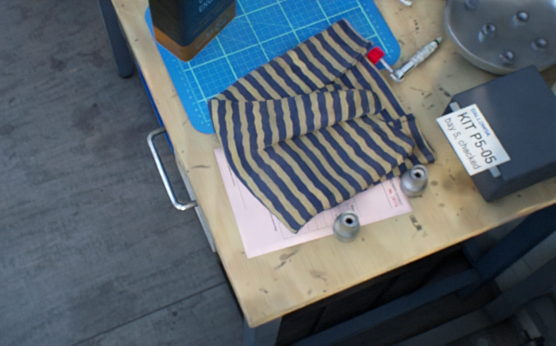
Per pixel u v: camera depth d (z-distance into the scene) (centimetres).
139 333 177.5
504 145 87.5
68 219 189.3
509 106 89.5
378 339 176.1
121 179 193.5
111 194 191.9
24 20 213.9
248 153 94.4
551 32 101.8
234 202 93.0
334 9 104.2
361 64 100.1
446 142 95.9
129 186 192.7
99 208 190.4
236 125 95.0
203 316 178.8
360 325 158.7
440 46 101.7
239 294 88.4
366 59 99.5
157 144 197.4
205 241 186.4
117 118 200.8
